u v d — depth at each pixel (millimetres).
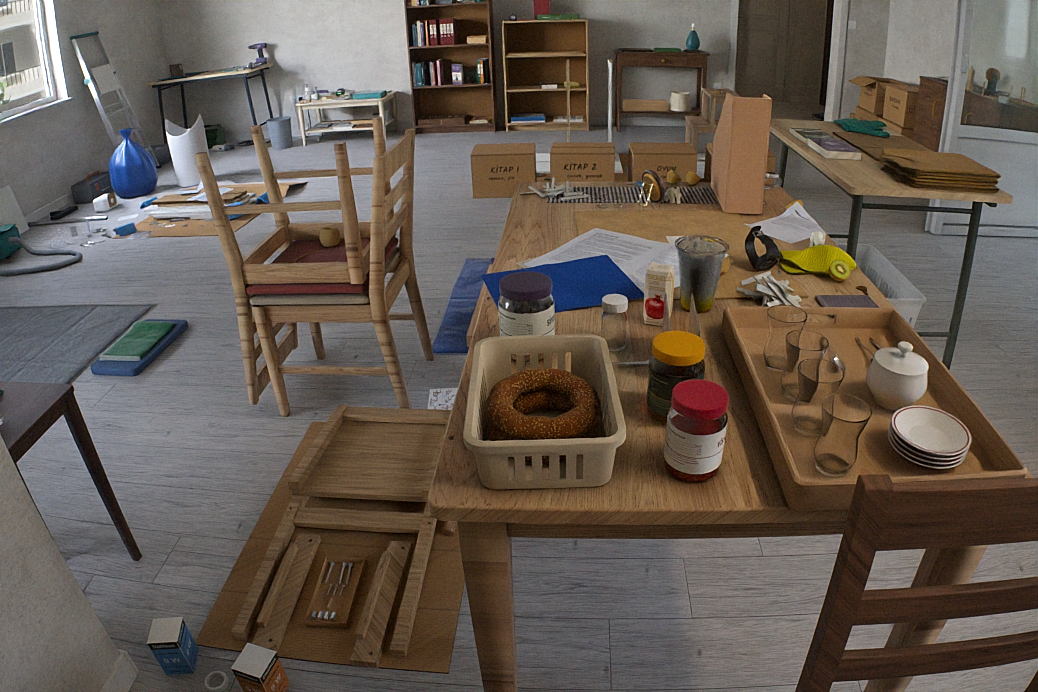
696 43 5953
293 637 1447
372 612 1489
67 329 2919
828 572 1569
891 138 2540
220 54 6428
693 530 845
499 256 1477
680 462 792
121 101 5501
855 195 1960
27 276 3617
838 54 6055
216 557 1672
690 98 6410
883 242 3592
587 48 5981
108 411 2296
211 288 3281
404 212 2233
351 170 2240
